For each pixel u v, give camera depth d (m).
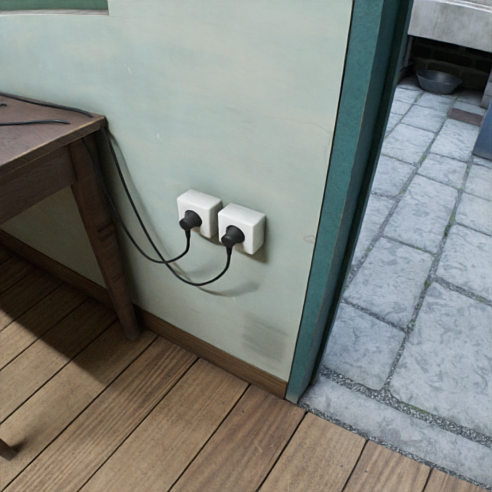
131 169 0.817
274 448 0.975
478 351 1.208
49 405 1.041
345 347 1.225
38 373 1.118
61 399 1.058
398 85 3.318
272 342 0.932
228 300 0.921
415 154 2.272
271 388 1.073
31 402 1.043
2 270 1.451
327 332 0.944
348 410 1.063
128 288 1.093
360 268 1.512
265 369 1.030
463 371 1.152
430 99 3.071
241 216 0.691
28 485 0.861
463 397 1.083
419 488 0.883
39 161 0.710
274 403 1.075
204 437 0.994
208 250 0.846
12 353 1.166
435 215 1.791
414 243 1.632
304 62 0.496
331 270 0.716
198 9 0.522
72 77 0.740
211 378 1.133
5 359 1.147
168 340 1.229
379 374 1.150
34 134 0.693
